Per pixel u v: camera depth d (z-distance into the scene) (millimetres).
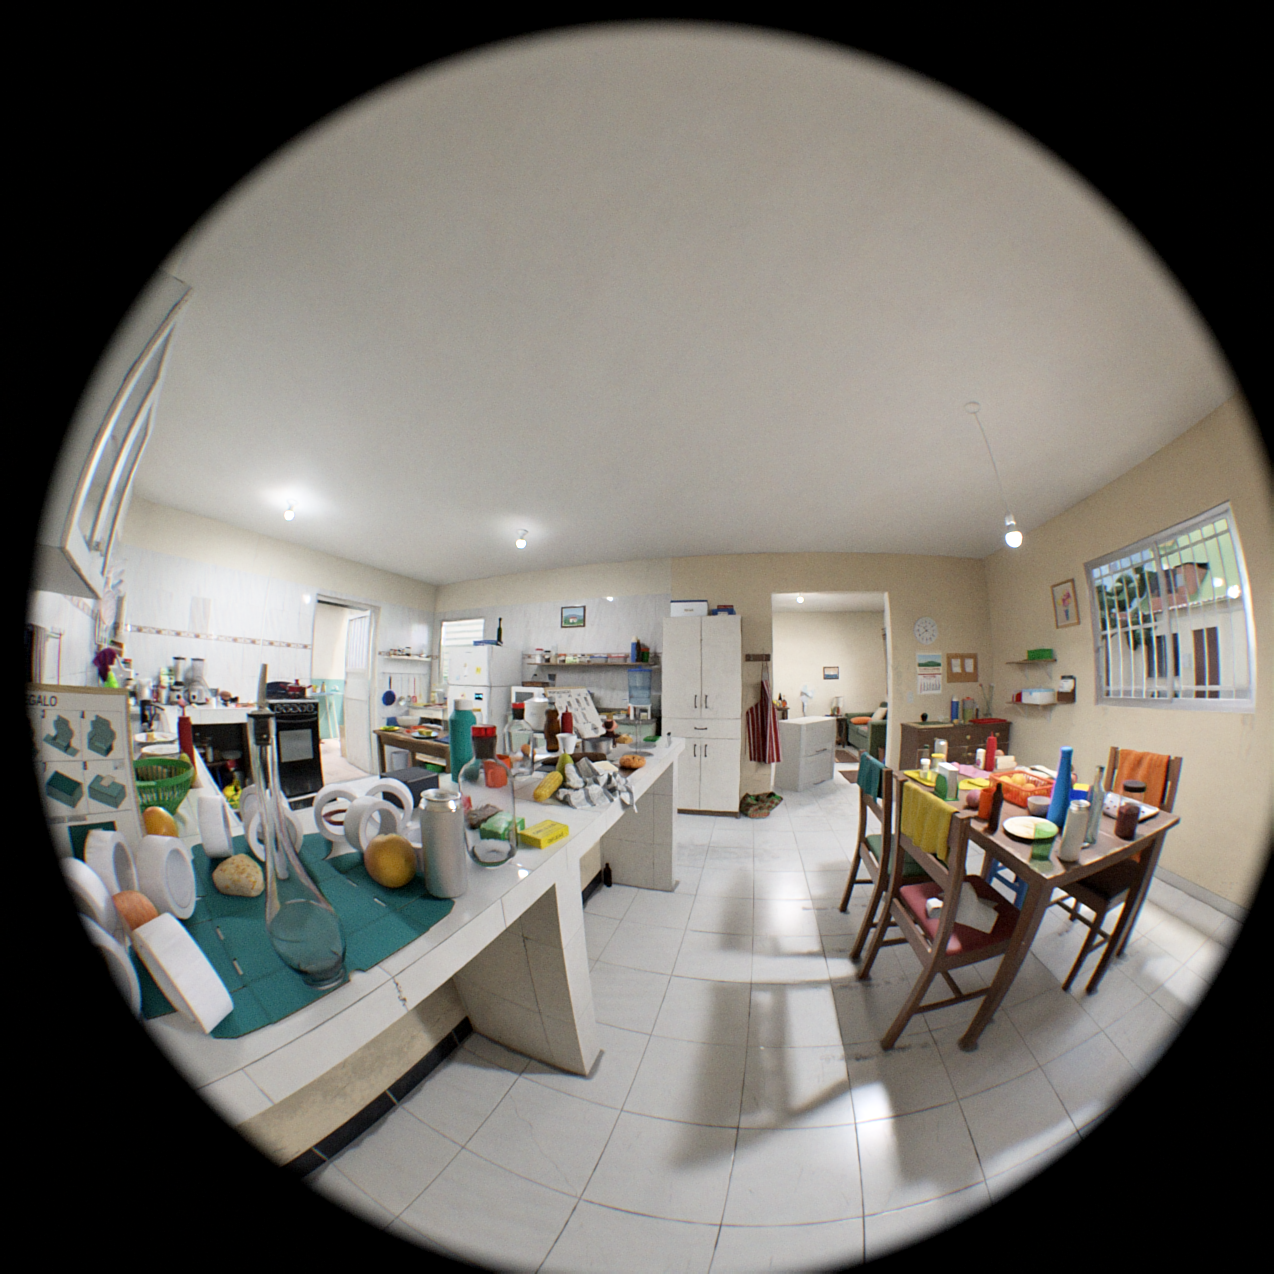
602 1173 248
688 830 2698
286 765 1921
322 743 4231
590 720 1889
